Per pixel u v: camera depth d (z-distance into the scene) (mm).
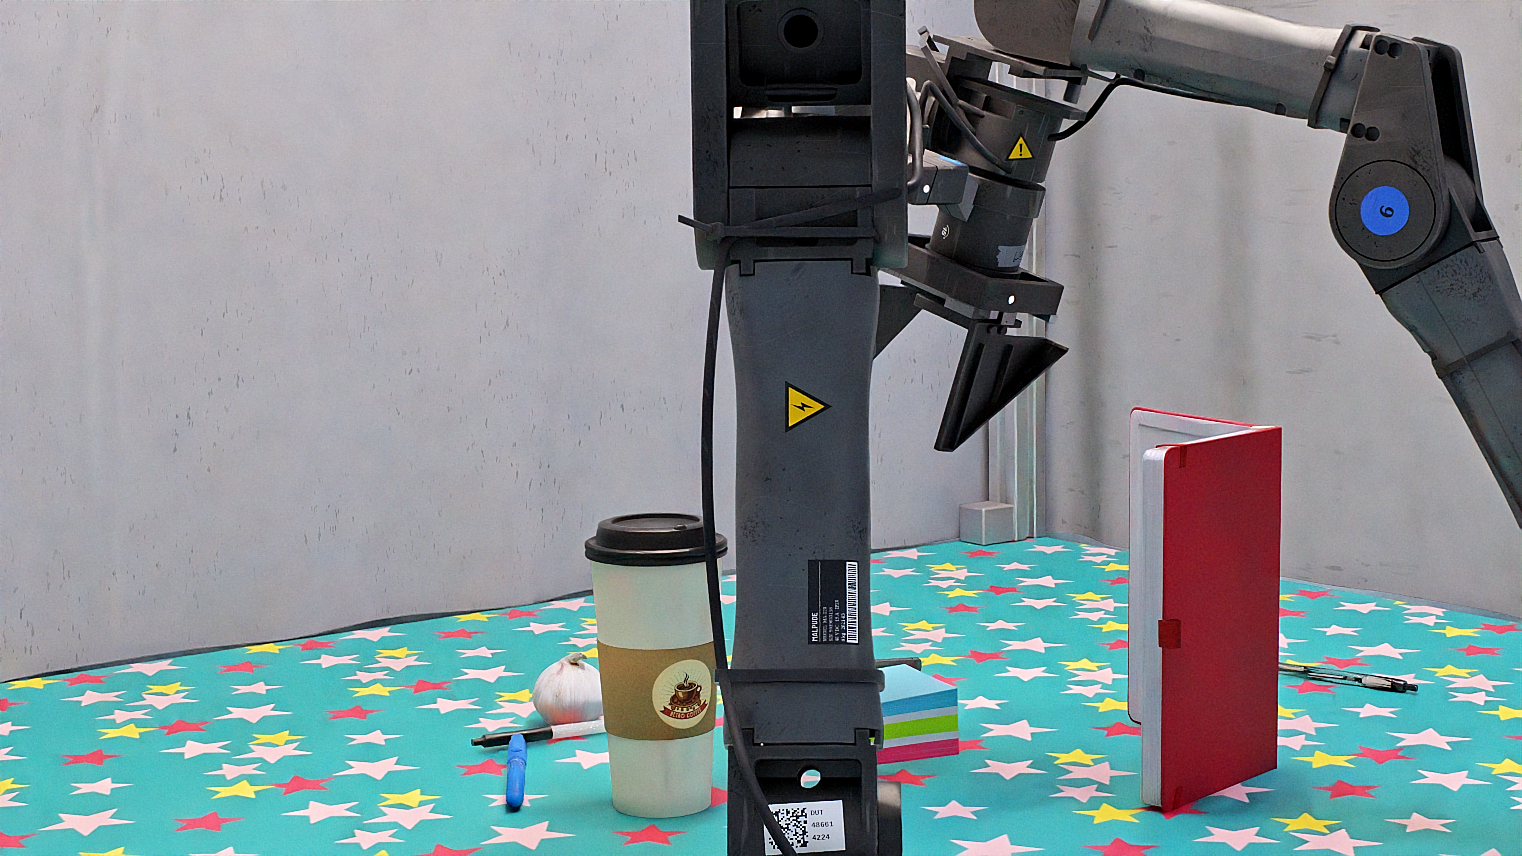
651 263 2040
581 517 2031
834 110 1229
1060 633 1830
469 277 1932
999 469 2264
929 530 2253
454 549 1953
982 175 1384
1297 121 1998
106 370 1763
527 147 1951
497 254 1940
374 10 1878
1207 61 1299
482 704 1628
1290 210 2012
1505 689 1621
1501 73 1836
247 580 1838
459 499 1949
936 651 1773
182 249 1791
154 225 1777
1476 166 1293
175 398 1799
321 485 1871
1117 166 2174
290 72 1820
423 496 1940
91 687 1700
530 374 1970
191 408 1807
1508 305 1242
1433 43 1289
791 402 919
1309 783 1394
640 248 2034
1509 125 1831
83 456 1758
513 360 1957
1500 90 1838
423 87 1903
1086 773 1424
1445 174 1236
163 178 1777
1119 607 1928
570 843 1298
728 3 940
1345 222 1253
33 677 1860
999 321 1374
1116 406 2200
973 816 1337
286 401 1841
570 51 1979
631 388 2044
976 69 1411
